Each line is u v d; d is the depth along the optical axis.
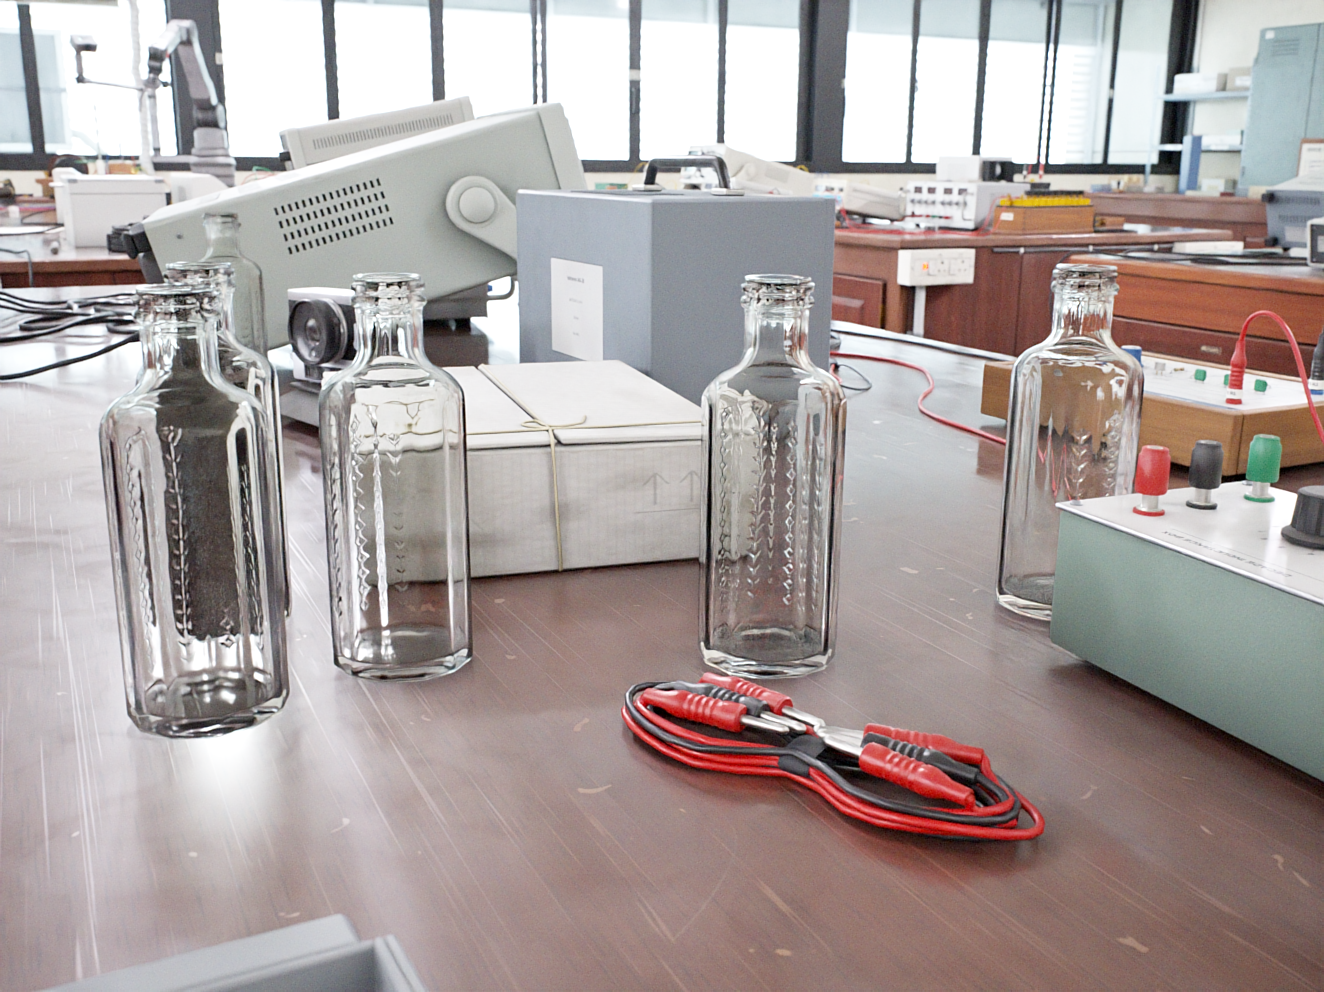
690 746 0.447
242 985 0.243
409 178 1.194
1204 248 3.943
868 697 0.510
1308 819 0.418
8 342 1.437
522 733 0.475
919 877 0.382
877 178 8.875
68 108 6.915
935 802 0.427
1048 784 0.440
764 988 0.330
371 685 0.517
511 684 0.519
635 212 0.875
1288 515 0.523
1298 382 0.976
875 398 1.149
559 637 0.570
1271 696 0.447
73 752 0.457
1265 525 0.509
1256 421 0.853
